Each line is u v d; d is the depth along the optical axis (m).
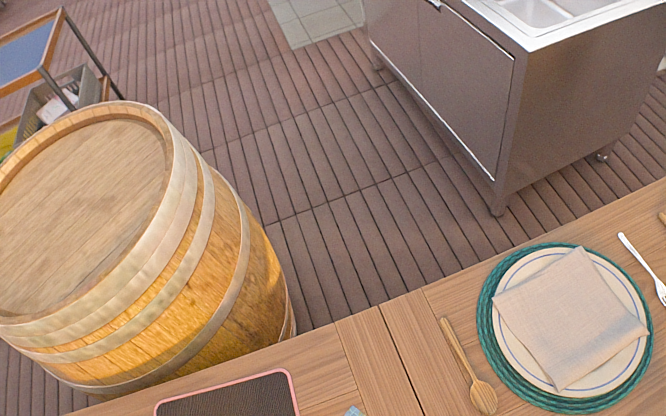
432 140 1.977
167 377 0.890
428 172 1.875
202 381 0.753
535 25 1.466
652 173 1.664
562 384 0.613
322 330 0.774
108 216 0.811
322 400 0.701
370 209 1.817
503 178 1.456
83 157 0.935
